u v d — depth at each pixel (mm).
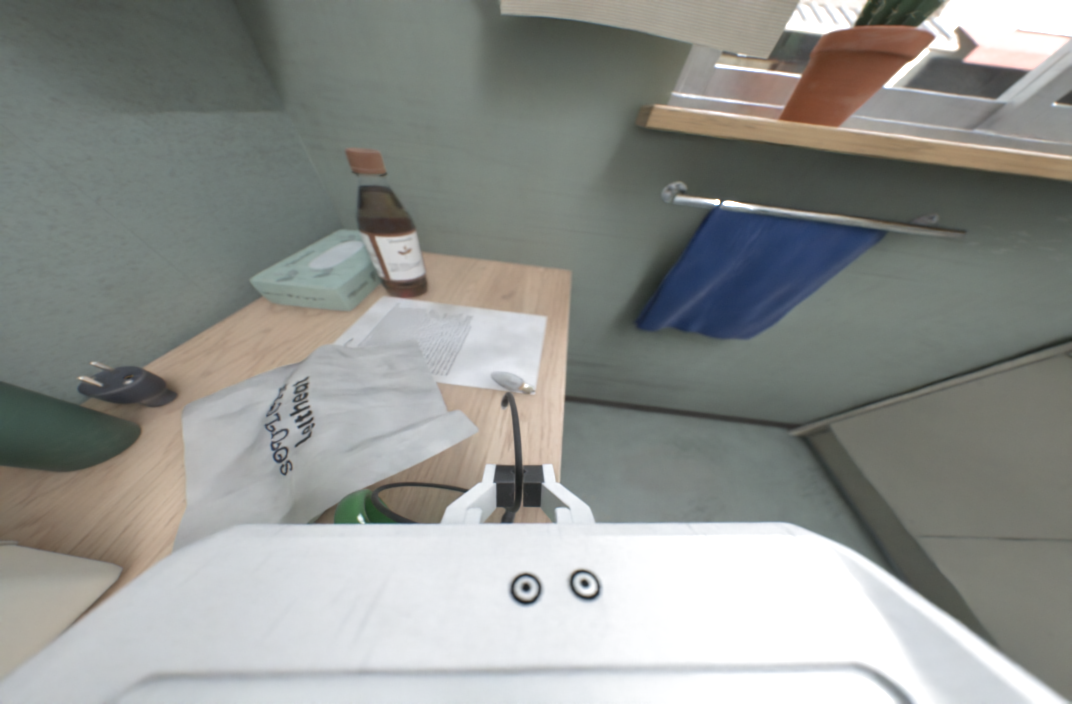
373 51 321
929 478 709
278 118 371
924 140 284
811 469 984
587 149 380
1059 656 509
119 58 235
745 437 1060
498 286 473
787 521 844
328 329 352
